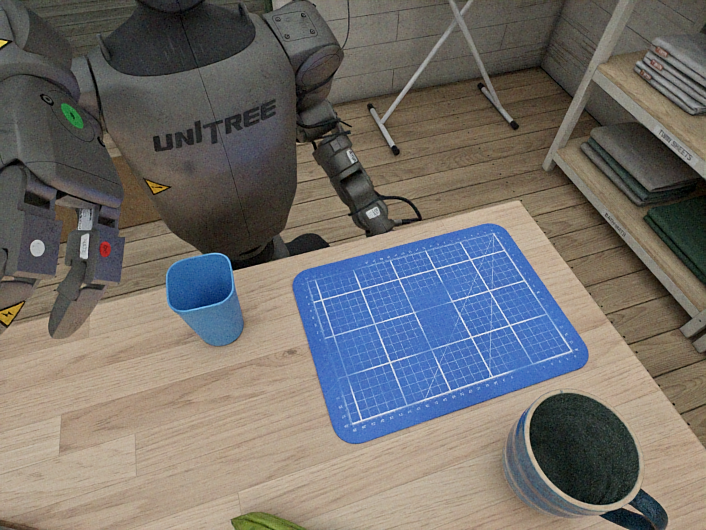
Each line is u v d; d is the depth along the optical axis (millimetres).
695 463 433
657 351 1478
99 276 300
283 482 419
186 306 473
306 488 416
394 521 401
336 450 437
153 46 429
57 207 1826
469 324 518
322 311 526
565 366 488
